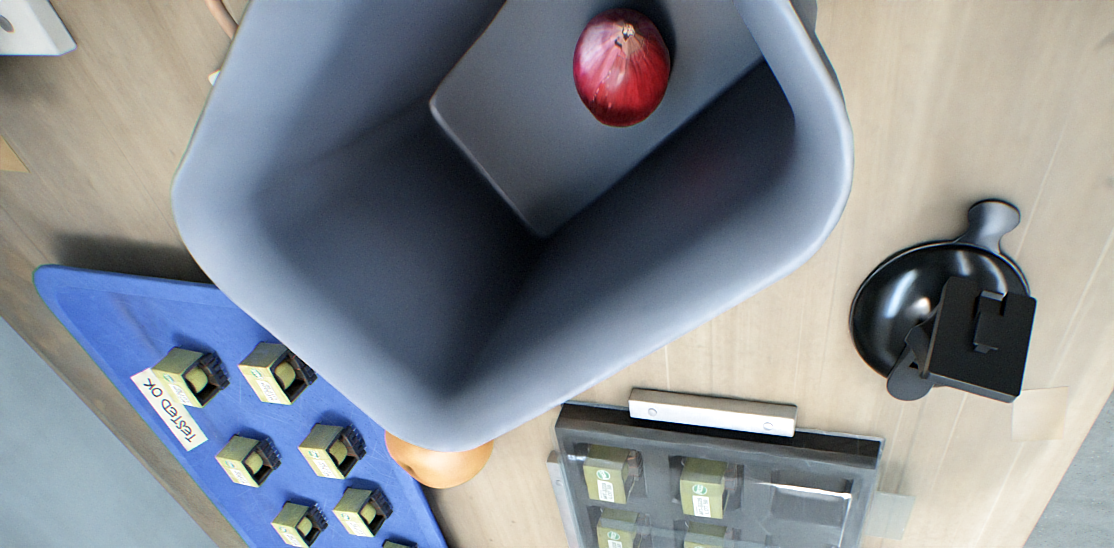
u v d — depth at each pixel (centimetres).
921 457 39.2
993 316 24.5
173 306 47.8
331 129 23.7
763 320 35.3
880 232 30.2
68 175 41.5
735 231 18.9
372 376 27.6
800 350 36.1
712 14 25.5
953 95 25.5
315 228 26.6
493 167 32.7
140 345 51.6
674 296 20.3
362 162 28.4
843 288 32.7
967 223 28.8
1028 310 25.2
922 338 27.8
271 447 58.4
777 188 18.1
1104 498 135.1
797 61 14.4
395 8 19.1
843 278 32.3
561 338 24.0
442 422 28.4
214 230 23.6
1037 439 36.0
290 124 21.1
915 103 26.1
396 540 64.7
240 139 20.5
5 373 58.2
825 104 14.8
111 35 33.7
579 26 27.1
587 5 26.4
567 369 23.7
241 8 30.8
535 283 30.0
